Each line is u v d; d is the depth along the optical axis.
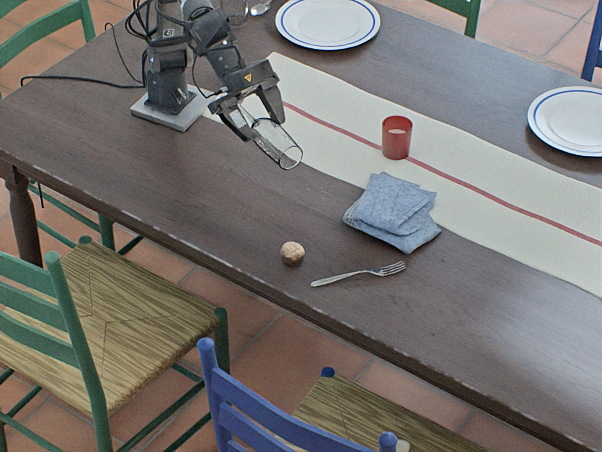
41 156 2.845
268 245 2.633
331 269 2.581
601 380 2.365
